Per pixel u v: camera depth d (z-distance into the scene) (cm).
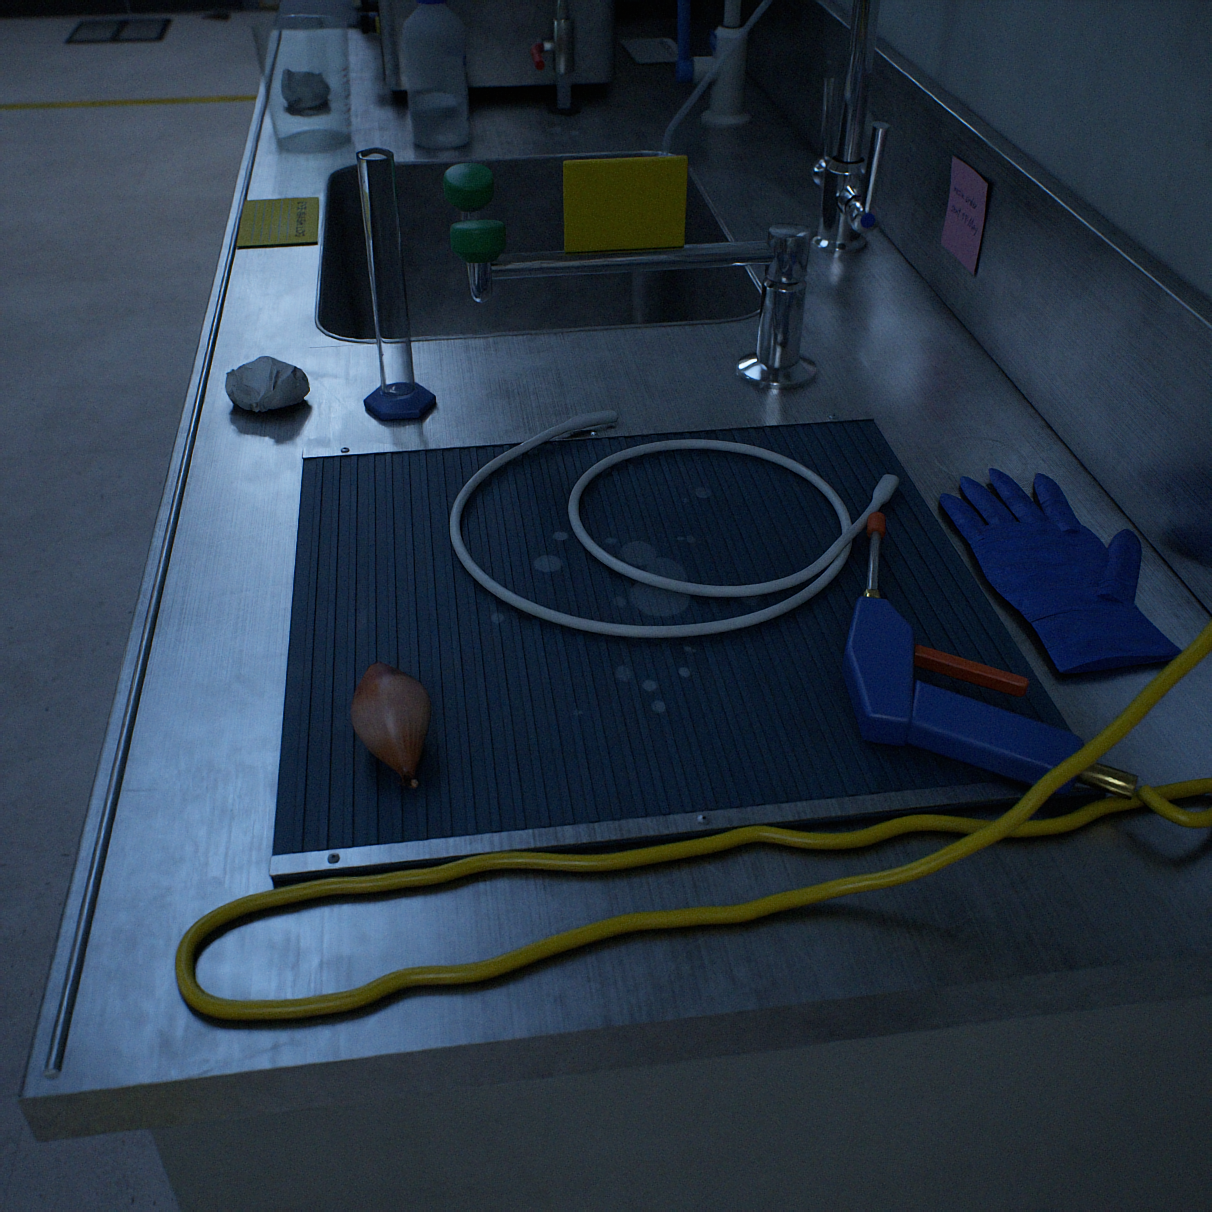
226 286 116.1
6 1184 142.8
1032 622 76.5
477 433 95.4
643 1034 55.6
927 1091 61.7
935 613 77.2
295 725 69.3
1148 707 54.4
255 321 110.7
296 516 86.4
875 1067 59.7
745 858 62.5
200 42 537.6
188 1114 54.3
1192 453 78.6
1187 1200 72.5
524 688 71.5
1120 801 64.6
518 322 156.1
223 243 124.7
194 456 92.6
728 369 103.8
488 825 63.5
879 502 85.3
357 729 65.8
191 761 67.7
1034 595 78.2
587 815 64.1
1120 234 87.1
